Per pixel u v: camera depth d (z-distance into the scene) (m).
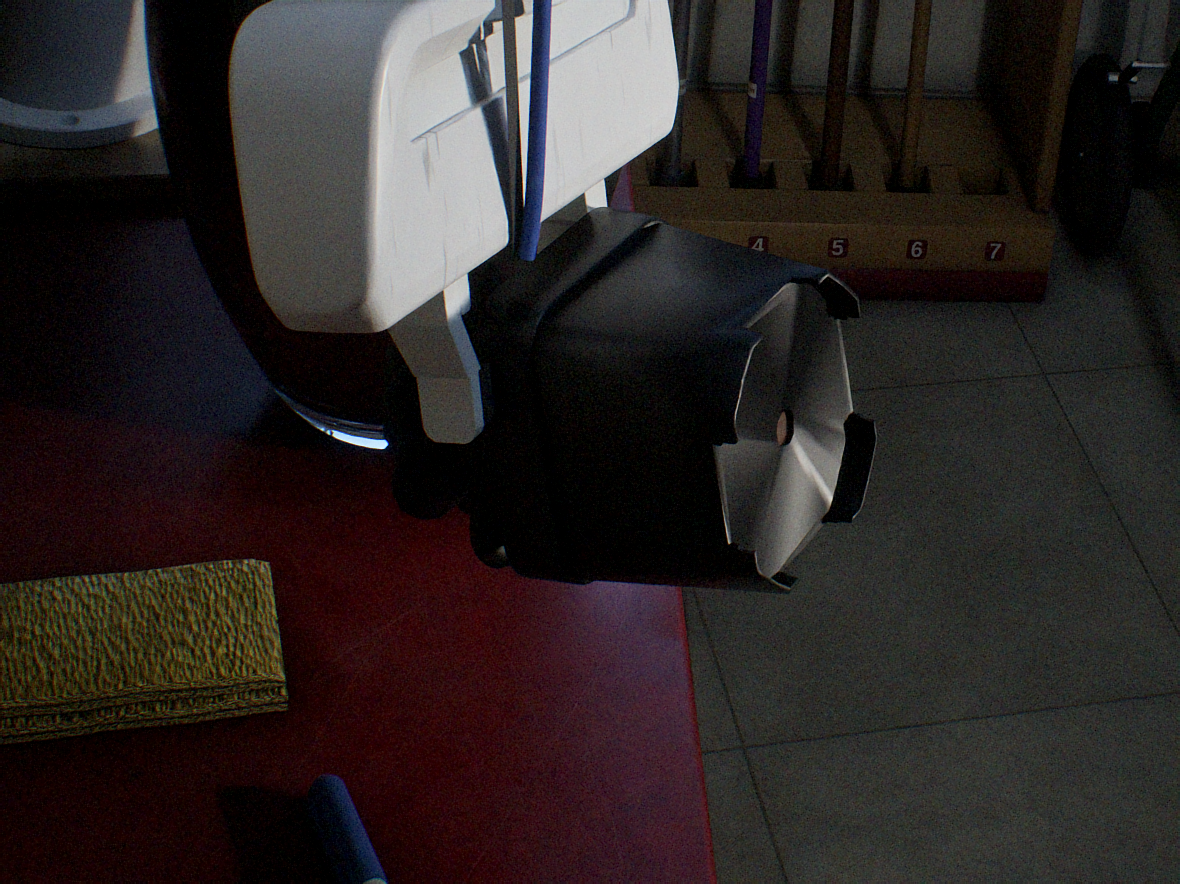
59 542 1.044
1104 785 2.293
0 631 0.973
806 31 2.979
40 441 1.091
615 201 1.287
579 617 1.046
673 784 0.979
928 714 2.337
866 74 3.017
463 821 0.952
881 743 2.301
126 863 0.917
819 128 2.938
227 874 0.919
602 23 0.804
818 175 2.891
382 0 0.688
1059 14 2.750
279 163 0.679
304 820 0.943
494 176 0.736
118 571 1.034
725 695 2.325
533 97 0.736
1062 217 3.020
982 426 2.685
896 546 2.517
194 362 1.146
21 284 1.175
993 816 2.247
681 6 2.751
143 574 1.008
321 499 1.084
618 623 1.046
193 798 0.945
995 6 3.000
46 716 0.956
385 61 0.670
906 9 2.985
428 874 0.930
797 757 2.275
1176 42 3.058
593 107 0.793
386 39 0.671
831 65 2.808
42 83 1.240
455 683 1.008
